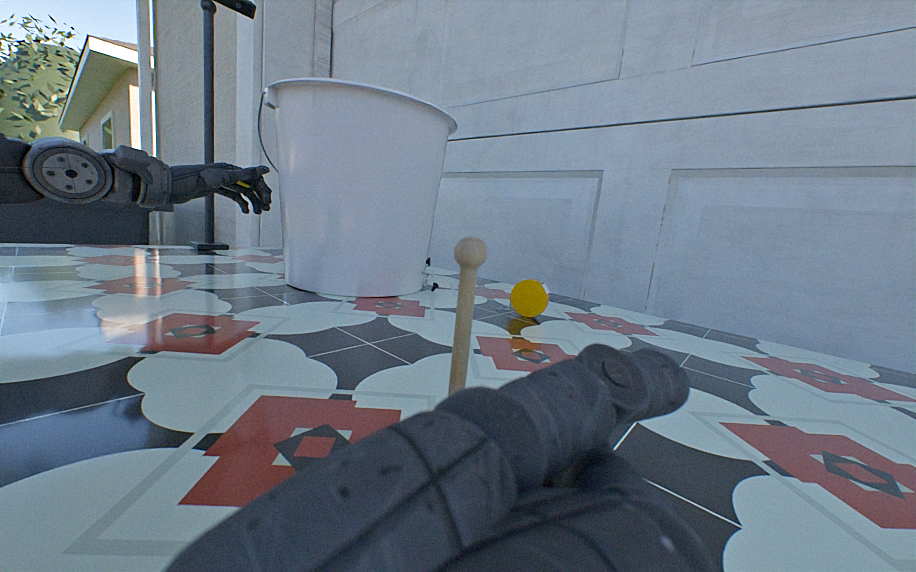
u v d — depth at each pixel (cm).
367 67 121.4
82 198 39.9
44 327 28.5
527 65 82.1
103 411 18.7
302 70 132.0
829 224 51.7
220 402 20.6
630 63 67.8
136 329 30.0
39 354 24.0
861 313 50.1
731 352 41.4
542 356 33.6
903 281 47.5
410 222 50.6
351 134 44.1
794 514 16.4
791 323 54.9
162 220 240.0
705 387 30.3
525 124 82.9
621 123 69.4
